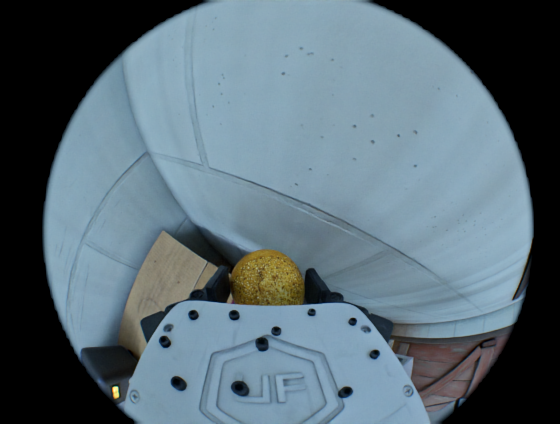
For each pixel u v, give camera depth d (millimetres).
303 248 208
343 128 60
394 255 132
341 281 275
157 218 232
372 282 220
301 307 59
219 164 122
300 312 56
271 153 93
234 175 129
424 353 415
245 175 124
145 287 176
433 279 130
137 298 158
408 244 108
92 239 67
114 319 99
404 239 106
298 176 103
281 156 93
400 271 153
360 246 146
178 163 142
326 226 142
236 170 122
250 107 65
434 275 122
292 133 74
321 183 100
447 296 147
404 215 86
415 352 500
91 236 64
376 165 69
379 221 105
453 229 64
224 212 213
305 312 56
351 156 73
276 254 130
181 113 73
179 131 93
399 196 77
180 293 196
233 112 70
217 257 657
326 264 226
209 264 234
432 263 108
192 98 59
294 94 52
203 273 224
